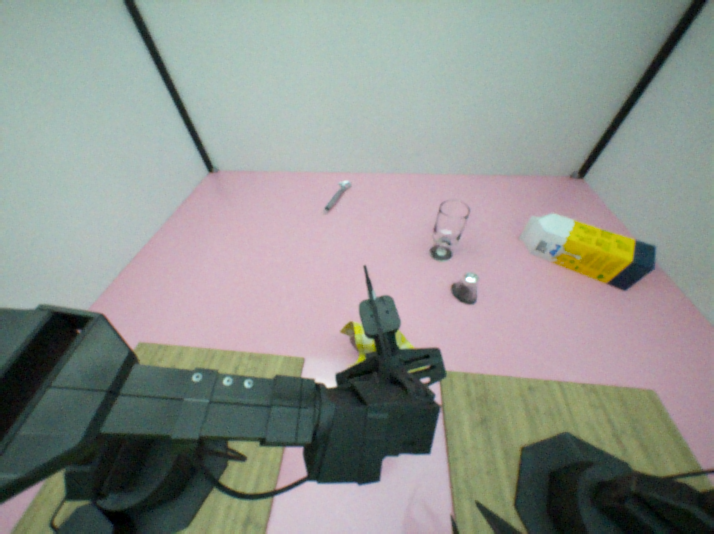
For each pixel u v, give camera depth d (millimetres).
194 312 663
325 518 404
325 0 701
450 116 880
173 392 177
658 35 683
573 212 851
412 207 907
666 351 547
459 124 896
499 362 547
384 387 251
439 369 356
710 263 587
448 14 696
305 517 406
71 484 298
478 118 875
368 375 350
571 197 904
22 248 552
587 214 842
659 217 699
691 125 637
